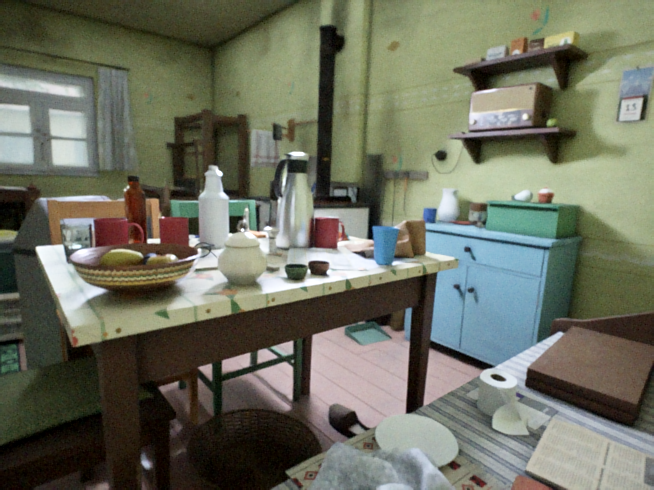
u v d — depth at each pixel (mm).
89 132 4325
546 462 731
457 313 2139
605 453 761
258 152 3609
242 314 819
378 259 1066
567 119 1967
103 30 4231
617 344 1217
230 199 4438
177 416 1603
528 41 2077
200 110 5018
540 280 1788
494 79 2234
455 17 2386
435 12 2488
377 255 1066
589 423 897
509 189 2223
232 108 4714
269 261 1065
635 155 1770
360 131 3027
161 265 688
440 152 2514
